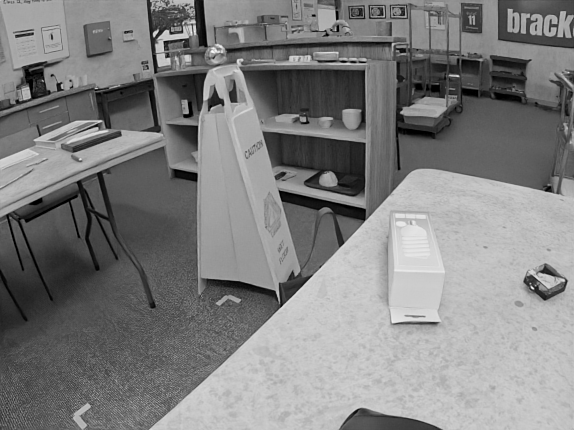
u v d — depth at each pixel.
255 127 1.382
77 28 3.107
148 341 1.347
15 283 1.709
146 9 3.739
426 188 0.698
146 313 1.504
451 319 0.373
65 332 1.376
